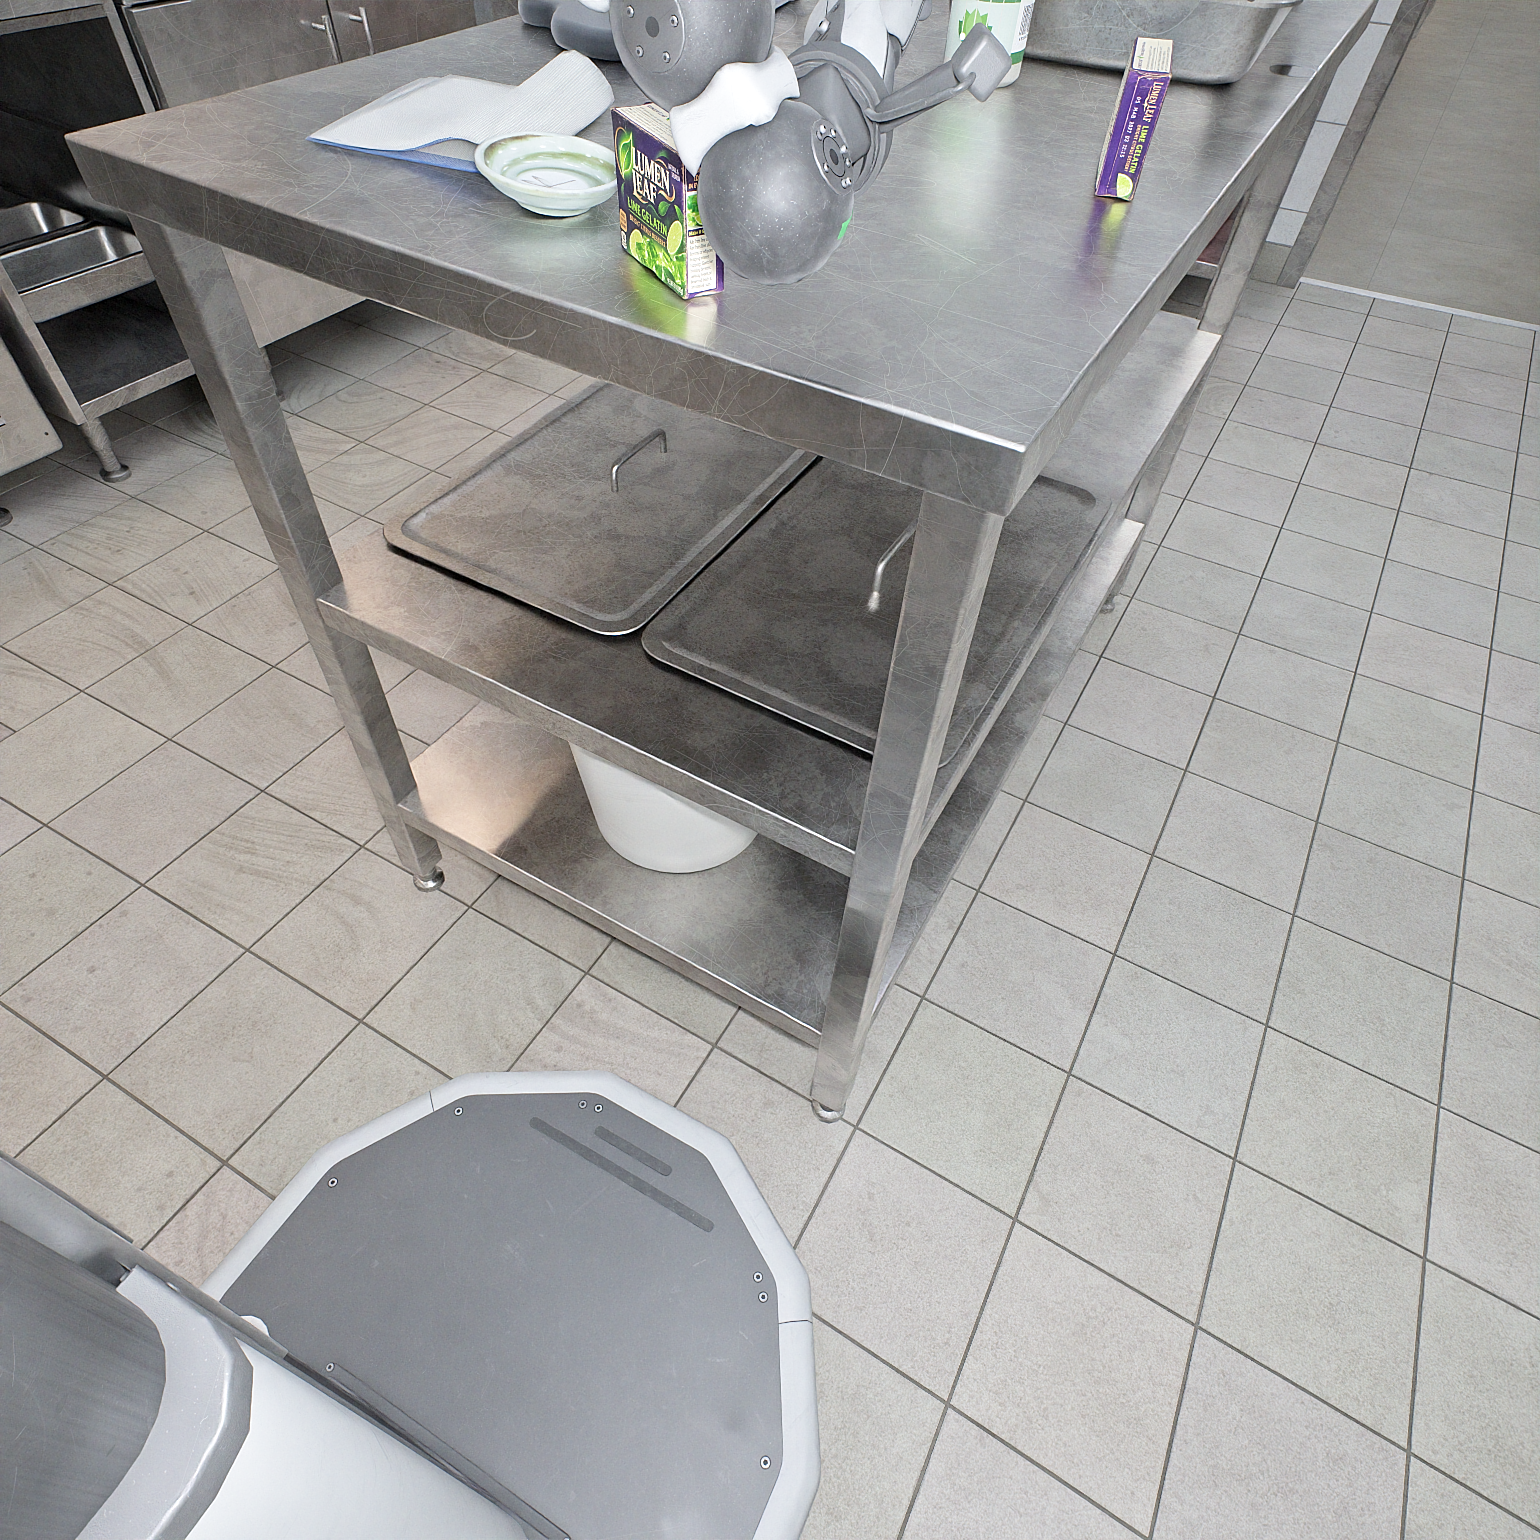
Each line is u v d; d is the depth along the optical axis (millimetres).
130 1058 1180
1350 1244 1096
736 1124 1152
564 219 632
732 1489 727
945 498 521
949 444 486
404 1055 1193
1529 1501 955
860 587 1000
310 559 933
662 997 1258
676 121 417
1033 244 636
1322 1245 1094
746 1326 796
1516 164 3604
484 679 895
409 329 2467
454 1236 832
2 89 1878
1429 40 4771
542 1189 860
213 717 1555
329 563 954
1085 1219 1099
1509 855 1476
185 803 1438
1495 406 2408
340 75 803
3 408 1744
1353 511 2084
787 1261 832
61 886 1336
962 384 507
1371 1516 939
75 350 1944
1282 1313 1047
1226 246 2392
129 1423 231
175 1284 295
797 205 414
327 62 1940
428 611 952
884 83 461
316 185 647
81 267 1930
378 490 1994
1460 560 1977
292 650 1666
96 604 1722
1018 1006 1271
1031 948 1330
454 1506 485
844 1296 1036
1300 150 1259
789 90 416
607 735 852
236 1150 1115
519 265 582
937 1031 1242
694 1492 725
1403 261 2996
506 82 816
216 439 2090
